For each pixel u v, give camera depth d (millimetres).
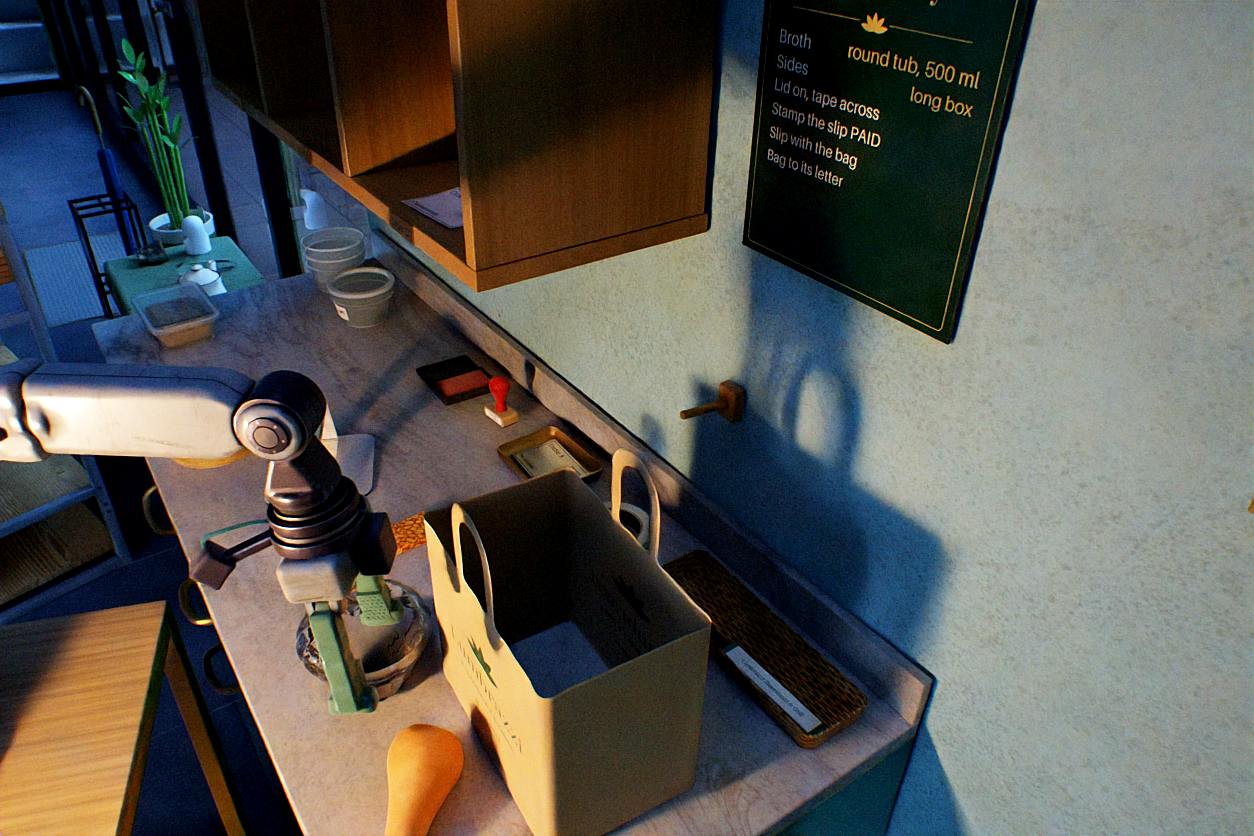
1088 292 620
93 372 586
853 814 908
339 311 1574
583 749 707
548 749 682
